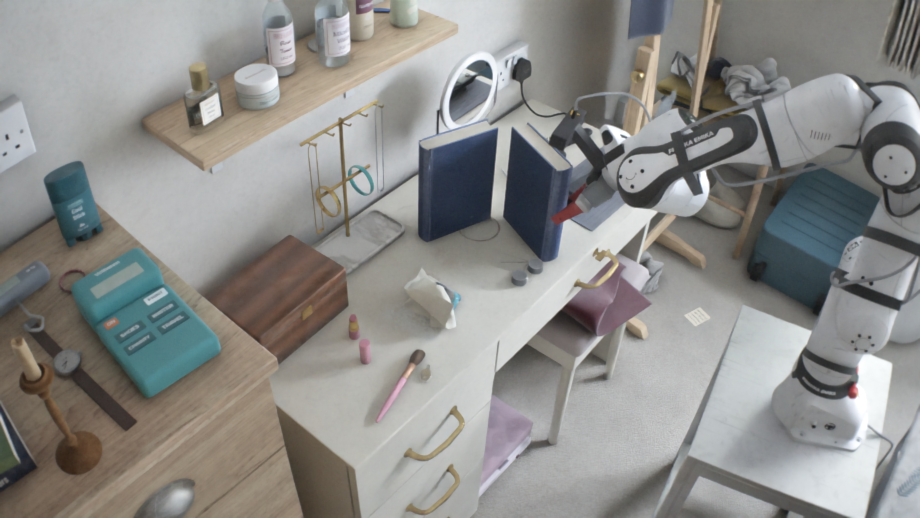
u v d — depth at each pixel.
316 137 1.390
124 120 1.101
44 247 1.007
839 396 1.348
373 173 1.682
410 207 1.703
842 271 1.256
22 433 0.778
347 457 1.233
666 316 2.523
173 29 1.095
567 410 2.234
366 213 1.661
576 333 1.848
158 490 0.833
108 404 0.818
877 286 1.145
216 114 1.100
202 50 1.160
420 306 1.483
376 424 1.284
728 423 1.442
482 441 1.691
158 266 0.990
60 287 0.946
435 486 1.593
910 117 0.991
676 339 2.449
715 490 2.034
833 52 2.603
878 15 2.395
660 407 2.248
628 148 1.351
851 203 2.668
